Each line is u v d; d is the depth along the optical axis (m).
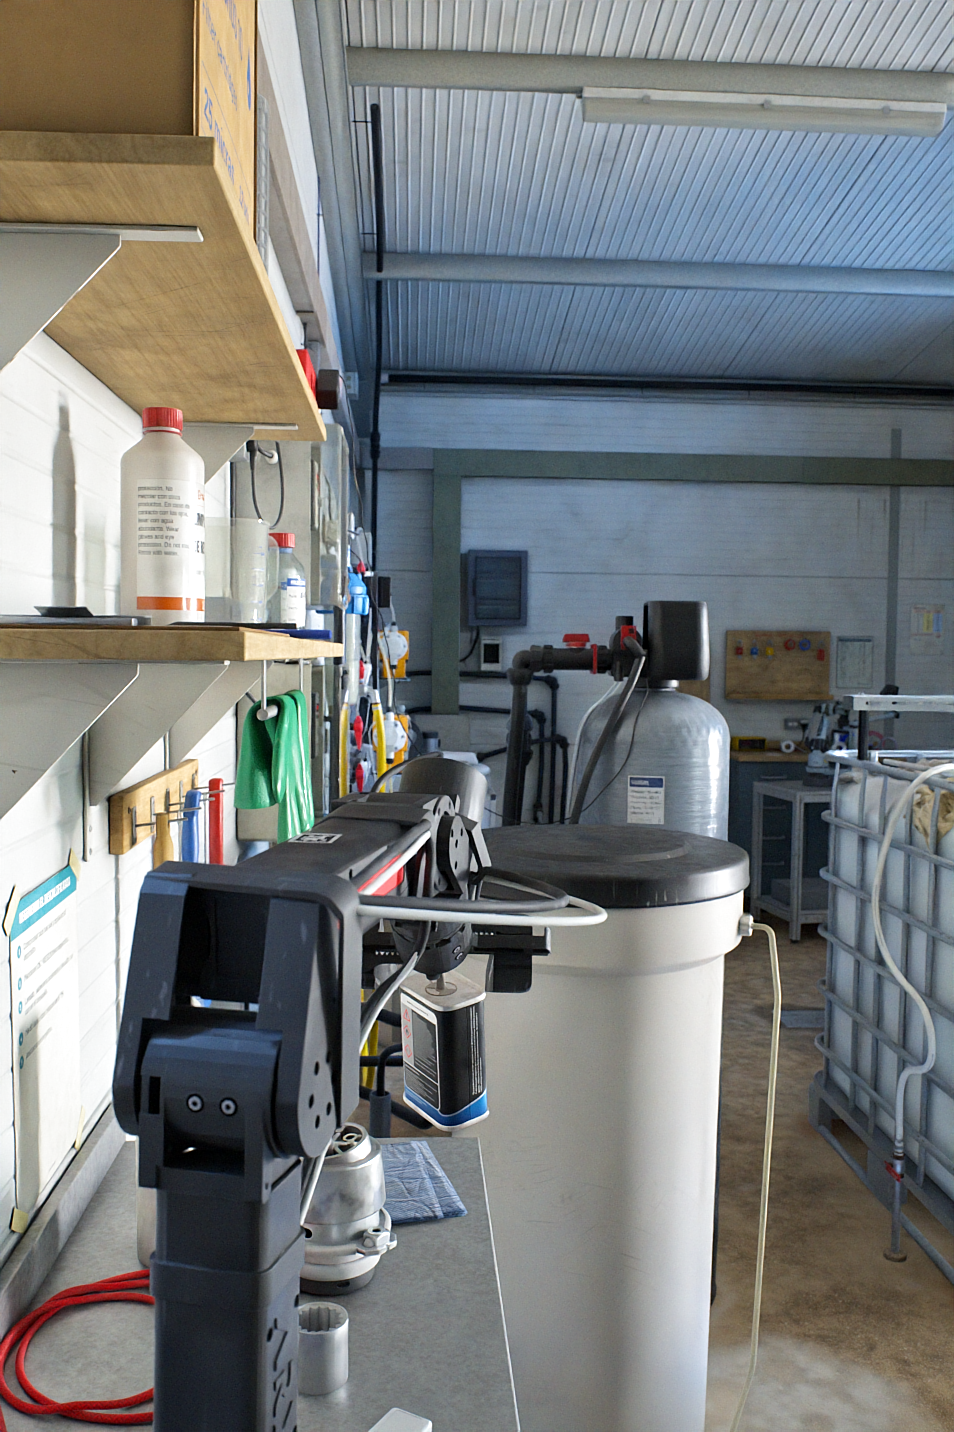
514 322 6.131
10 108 0.750
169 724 1.301
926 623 7.060
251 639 0.784
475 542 6.884
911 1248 2.903
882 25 3.836
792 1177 3.302
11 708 0.869
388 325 6.169
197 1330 0.498
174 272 0.954
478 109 4.305
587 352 6.516
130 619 0.773
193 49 0.755
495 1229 2.031
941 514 7.032
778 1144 3.527
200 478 1.231
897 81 4.059
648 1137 1.972
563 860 1.999
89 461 1.306
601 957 1.905
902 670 7.068
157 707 1.299
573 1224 1.967
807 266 5.499
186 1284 0.497
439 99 4.248
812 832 6.662
